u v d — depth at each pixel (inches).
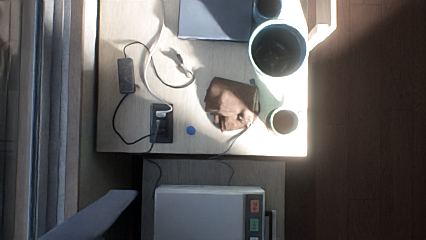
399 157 81.29
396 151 81.33
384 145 81.37
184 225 51.44
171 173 57.62
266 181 57.59
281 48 53.49
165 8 53.66
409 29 82.18
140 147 53.03
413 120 81.55
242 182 57.58
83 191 49.91
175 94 53.27
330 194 81.03
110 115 53.17
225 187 55.06
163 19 53.45
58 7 45.65
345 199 81.00
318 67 81.90
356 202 80.98
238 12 52.66
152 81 53.33
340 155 81.30
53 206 44.88
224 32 52.57
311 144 81.37
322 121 81.53
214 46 53.49
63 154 45.08
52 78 45.37
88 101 51.16
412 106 81.64
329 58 81.97
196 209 51.51
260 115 53.18
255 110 52.41
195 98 53.26
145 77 53.13
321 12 53.74
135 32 53.55
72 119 45.27
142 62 53.42
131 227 78.56
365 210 80.92
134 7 53.67
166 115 52.82
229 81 52.55
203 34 52.56
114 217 36.27
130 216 78.02
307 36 55.63
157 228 51.42
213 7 52.68
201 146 53.04
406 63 81.94
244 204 52.20
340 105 81.64
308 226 80.81
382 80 81.82
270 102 53.24
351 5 82.34
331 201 80.98
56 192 44.68
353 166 81.22
